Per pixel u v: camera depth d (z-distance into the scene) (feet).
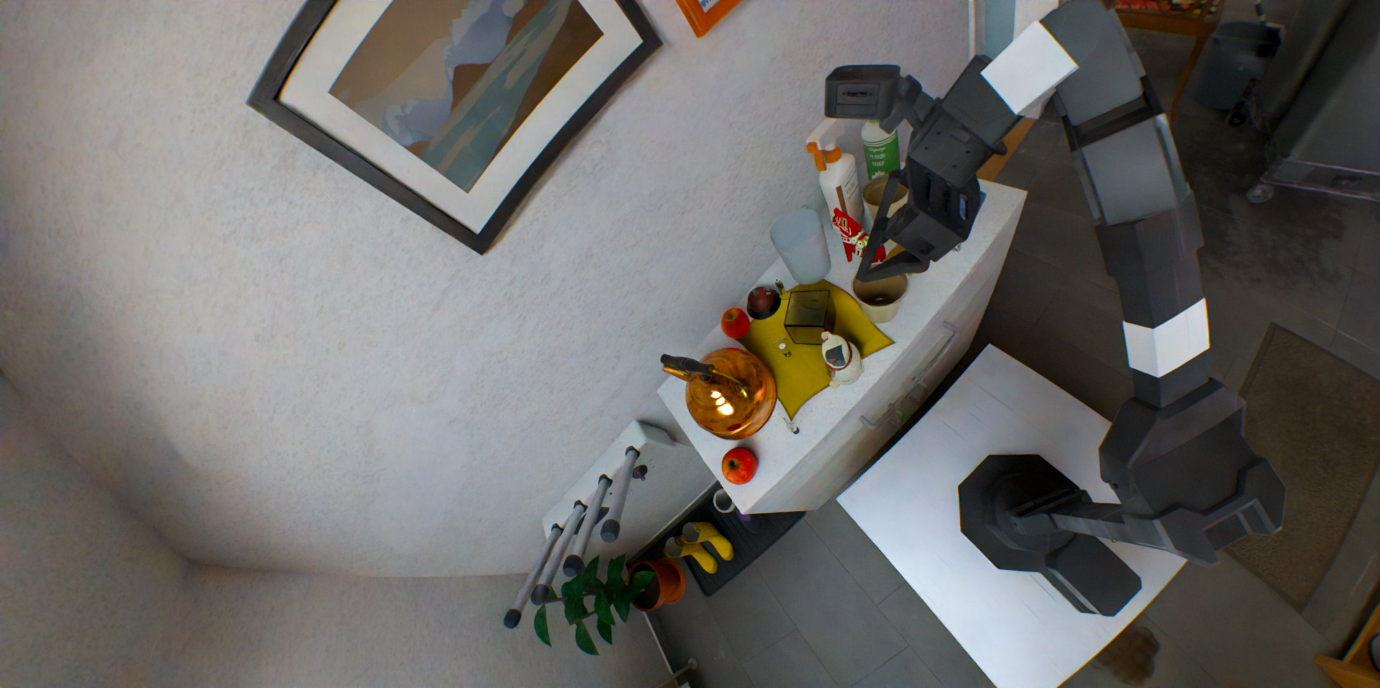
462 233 1.290
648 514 4.134
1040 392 1.464
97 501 0.731
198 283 0.817
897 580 2.887
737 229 2.123
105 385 0.687
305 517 1.621
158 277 0.711
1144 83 0.226
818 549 3.526
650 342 2.335
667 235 1.891
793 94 1.703
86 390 0.634
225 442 1.138
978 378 1.722
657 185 1.675
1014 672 1.020
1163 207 0.255
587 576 3.121
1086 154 0.312
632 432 2.679
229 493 1.253
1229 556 1.114
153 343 0.778
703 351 2.451
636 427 2.678
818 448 1.736
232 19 0.511
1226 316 1.586
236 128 0.680
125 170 0.506
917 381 1.705
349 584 2.053
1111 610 0.811
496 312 1.637
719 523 4.421
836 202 1.827
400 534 2.153
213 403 1.033
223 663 1.053
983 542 1.364
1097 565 0.922
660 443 2.725
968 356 3.334
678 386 2.456
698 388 1.854
